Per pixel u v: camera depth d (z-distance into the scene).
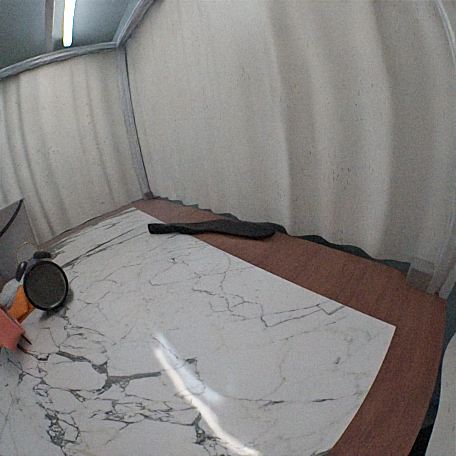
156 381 0.184
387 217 0.282
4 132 0.420
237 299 0.297
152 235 0.558
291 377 0.176
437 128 0.172
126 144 0.905
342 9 0.156
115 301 0.316
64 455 0.070
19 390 0.121
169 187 0.860
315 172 0.373
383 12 0.115
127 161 0.944
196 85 0.459
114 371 0.191
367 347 0.184
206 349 0.223
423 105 0.171
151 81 0.626
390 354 0.166
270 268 0.355
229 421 0.141
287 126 0.340
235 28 0.301
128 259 0.449
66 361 0.193
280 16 0.224
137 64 0.646
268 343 0.221
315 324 0.233
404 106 0.191
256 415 0.144
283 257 0.379
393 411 0.109
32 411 0.103
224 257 0.406
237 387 0.175
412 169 0.229
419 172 0.223
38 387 0.140
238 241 0.459
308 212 0.416
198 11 0.321
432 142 0.188
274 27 0.241
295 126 0.337
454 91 0.117
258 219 0.533
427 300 0.211
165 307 0.296
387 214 0.280
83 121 0.703
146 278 0.372
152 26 0.447
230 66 0.363
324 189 0.371
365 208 0.324
